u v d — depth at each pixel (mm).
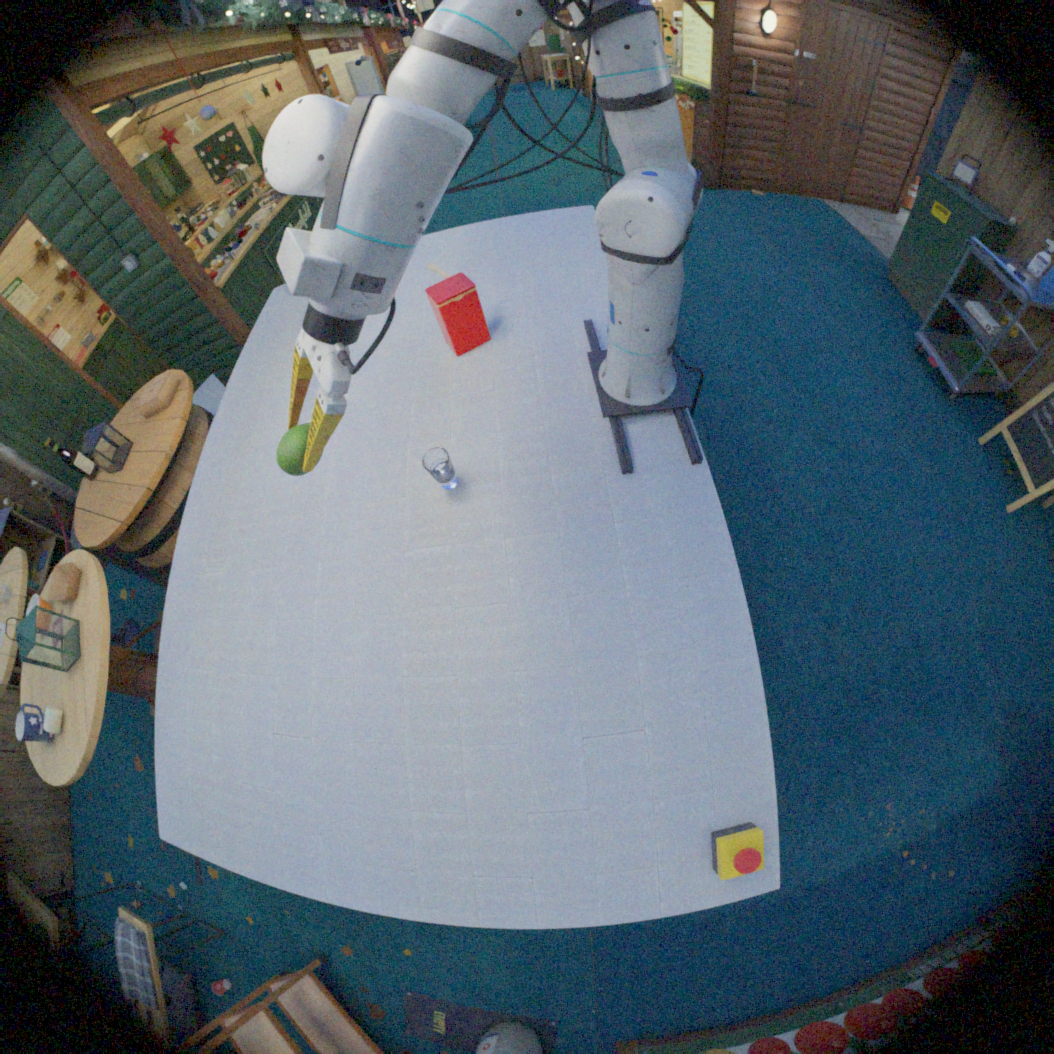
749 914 891
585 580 665
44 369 1539
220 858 499
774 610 1401
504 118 5013
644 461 741
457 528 741
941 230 1397
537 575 681
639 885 438
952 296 1352
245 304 2142
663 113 346
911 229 1653
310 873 490
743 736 515
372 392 933
